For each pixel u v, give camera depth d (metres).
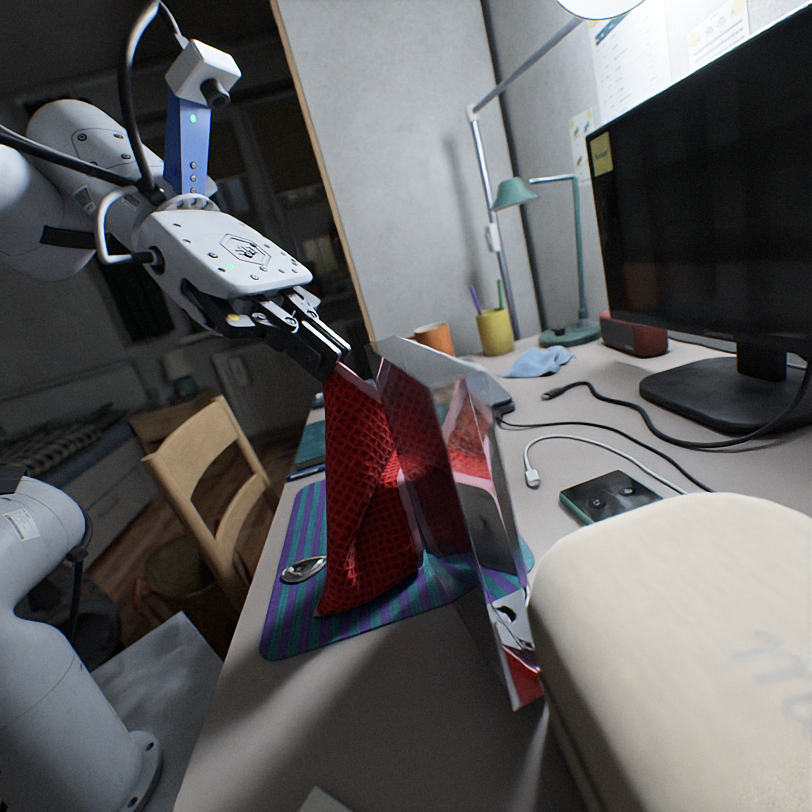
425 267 1.381
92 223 0.373
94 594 1.394
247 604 0.403
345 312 3.087
